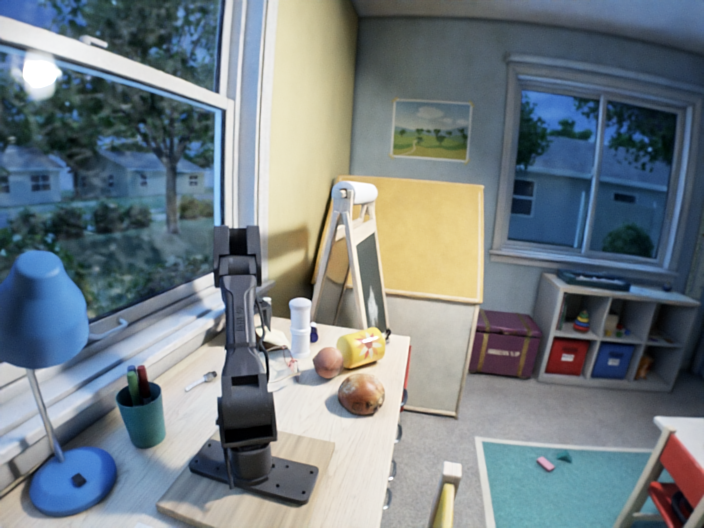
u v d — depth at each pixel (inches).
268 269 51.25
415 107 87.59
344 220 40.03
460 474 17.51
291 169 55.38
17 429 15.26
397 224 69.97
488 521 42.81
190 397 25.74
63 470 15.30
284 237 55.99
